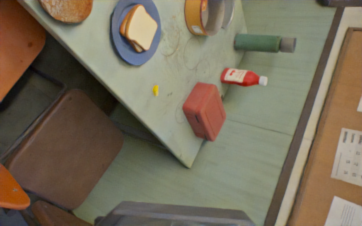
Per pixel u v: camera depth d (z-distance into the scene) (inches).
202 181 44.32
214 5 38.05
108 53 25.59
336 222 33.65
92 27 23.48
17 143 33.26
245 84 45.03
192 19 34.07
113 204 48.94
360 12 49.36
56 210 28.26
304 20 53.73
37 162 34.16
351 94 41.50
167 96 35.36
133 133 51.50
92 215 49.52
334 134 39.38
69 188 39.31
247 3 63.52
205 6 36.84
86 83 58.52
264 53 53.39
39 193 35.42
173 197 44.90
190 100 38.97
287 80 47.97
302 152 40.31
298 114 43.75
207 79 43.78
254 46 46.88
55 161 36.32
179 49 35.26
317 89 44.52
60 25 21.02
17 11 28.39
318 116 42.24
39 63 48.99
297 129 42.30
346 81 42.94
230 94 51.42
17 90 46.83
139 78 30.03
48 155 35.24
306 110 43.36
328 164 37.57
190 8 33.56
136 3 26.61
